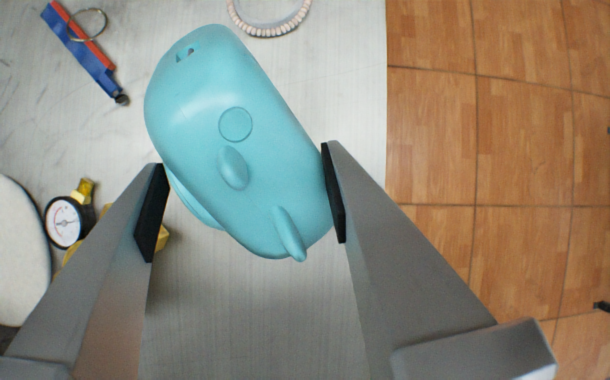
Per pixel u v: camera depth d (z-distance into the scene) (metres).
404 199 1.144
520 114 1.138
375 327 0.067
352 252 0.089
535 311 1.150
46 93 0.292
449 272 0.068
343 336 0.295
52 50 0.291
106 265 0.077
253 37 0.291
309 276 0.294
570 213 1.144
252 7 0.291
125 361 0.074
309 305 0.295
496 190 1.143
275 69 0.292
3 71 0.292
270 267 0.294
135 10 0.291
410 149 1.141
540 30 1.133
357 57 0.291
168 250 0.294
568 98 1.137
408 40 1.135
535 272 1.147
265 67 0.292
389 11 1.134
